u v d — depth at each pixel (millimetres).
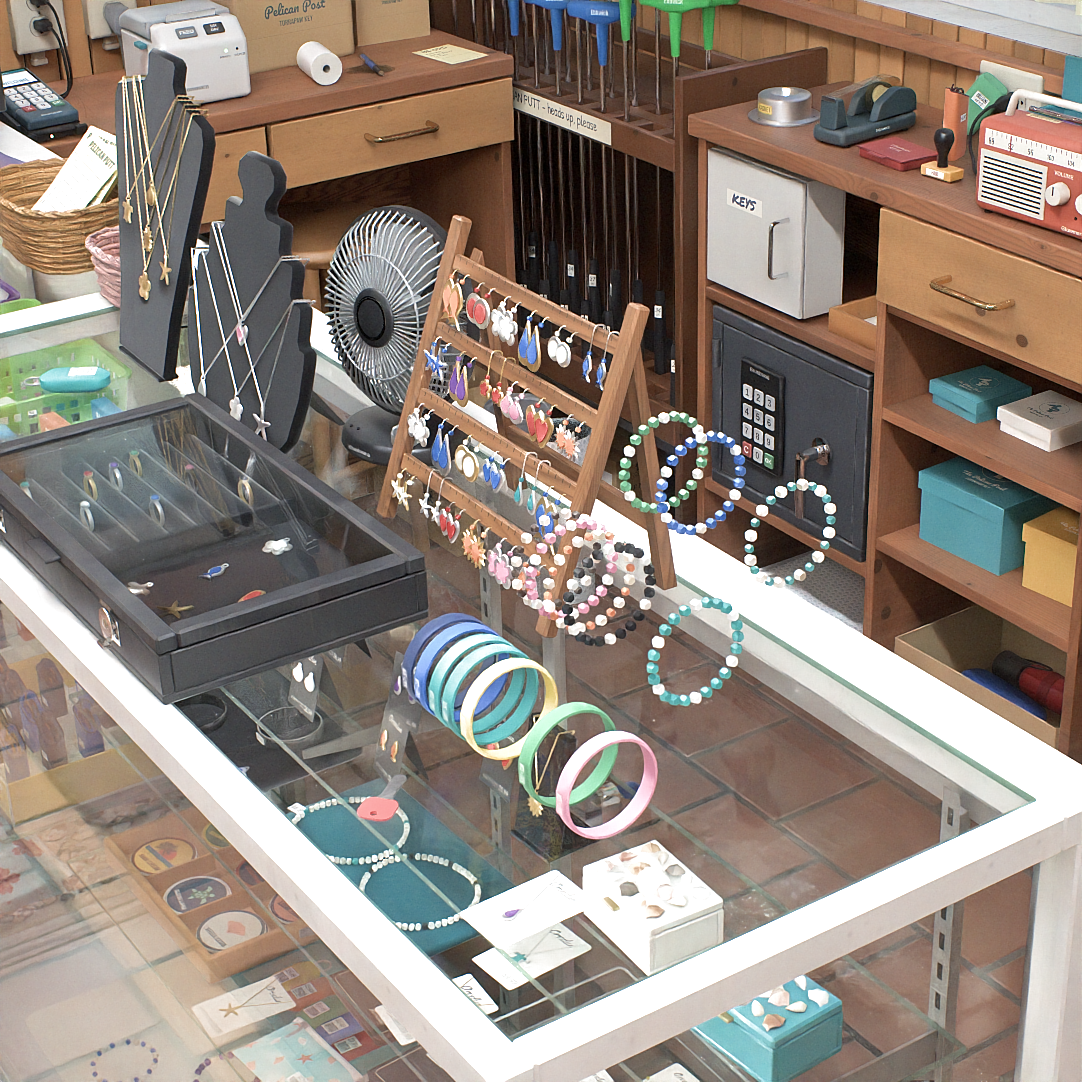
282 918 2203
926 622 3135
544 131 3845
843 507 3055
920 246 2728
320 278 3643
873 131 2912
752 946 1201
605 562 1691
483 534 1574
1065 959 1370
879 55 3144
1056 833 1307
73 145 3037
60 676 2526
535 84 3444
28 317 2127
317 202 3597
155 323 1965
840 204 2975
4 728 2411
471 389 3631
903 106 2937
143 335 1992
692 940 1534
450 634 1357
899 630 3107
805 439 3086
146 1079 2195
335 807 2030
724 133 3006
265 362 1776
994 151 2588
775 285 3037
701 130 3049
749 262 3073
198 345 1869
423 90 3324
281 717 2177
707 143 3085
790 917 1224
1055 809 1314
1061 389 2949
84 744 2443
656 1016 1160
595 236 3550
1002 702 2900
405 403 1674
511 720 1374
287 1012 2296
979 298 2663
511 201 3518
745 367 3144
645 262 3781
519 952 1840
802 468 3034
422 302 1771
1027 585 2859
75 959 2394
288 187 3256
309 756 1824
